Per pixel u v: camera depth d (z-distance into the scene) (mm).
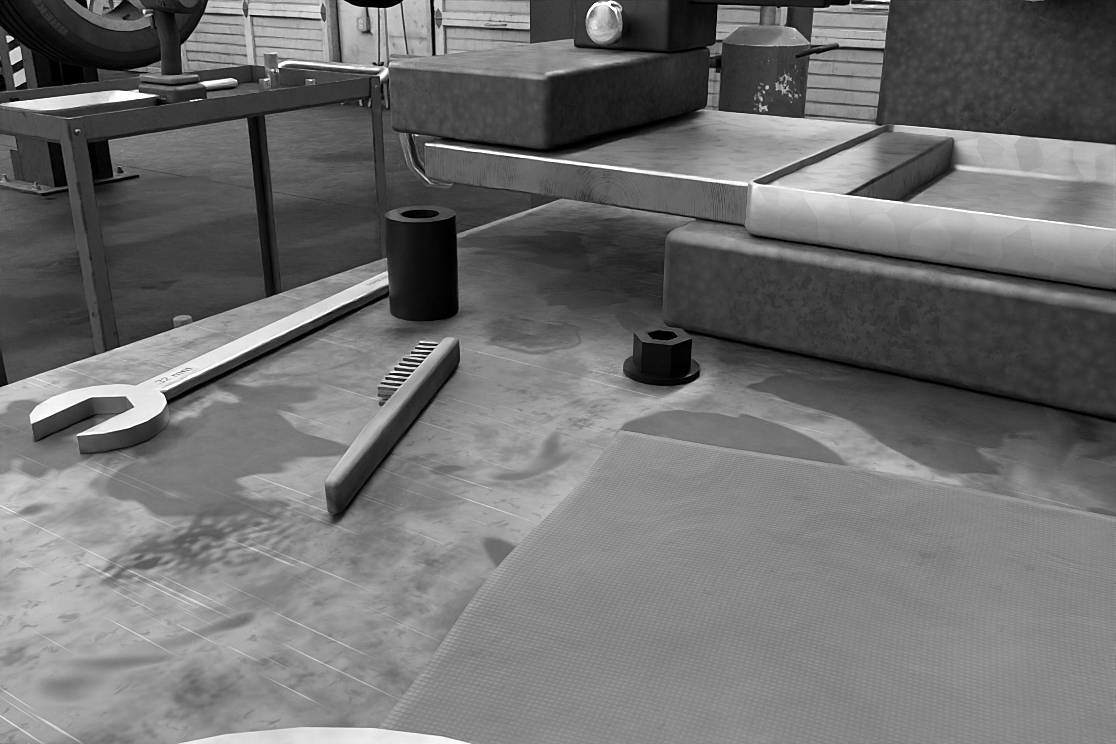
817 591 437
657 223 1020
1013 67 874
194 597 433
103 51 2807
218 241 4335
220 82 2392
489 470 538
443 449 561
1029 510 500
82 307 3541
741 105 4601
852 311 657
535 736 356
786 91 4555
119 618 419
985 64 885
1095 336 585
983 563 458
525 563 455
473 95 826
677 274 718
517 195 5159
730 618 419
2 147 6308
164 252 4177
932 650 401
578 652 399
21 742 354
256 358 683
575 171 784
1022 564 457
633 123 905
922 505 504
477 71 818
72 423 587
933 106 918
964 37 887
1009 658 396
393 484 524
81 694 376
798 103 4619
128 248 4230
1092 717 366
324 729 322
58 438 571
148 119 1874
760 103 4564
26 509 499
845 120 6506
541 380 650
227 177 5526
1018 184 840
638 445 563
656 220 1031
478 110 827
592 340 717
